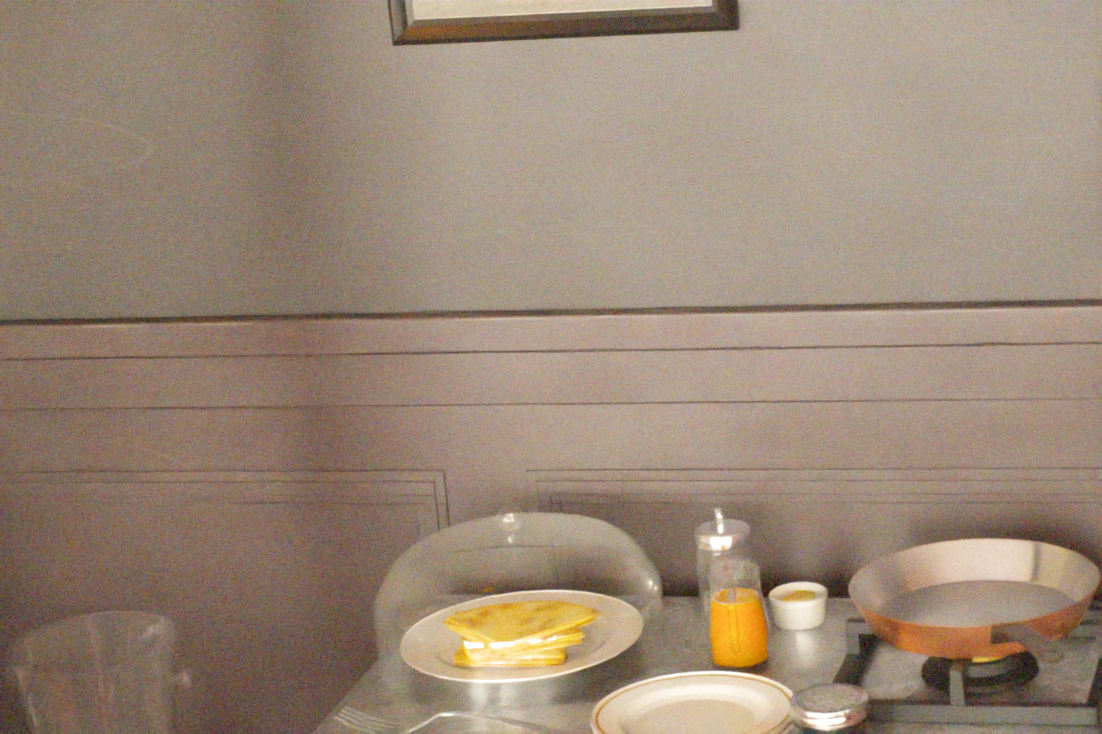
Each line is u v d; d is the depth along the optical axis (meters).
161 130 3.552
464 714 3.140
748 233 3.388
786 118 3.343
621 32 3.349
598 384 3.469
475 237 3.478
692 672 3.179
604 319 3.432
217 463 3.641
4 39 3.578
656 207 3.410
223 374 3.596
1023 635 2.932
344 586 3.636
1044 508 3.374
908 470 3.402
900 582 3.256
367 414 3.571
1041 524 3.380
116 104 3.559
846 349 3.378
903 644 3.093
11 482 3.717
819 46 3.313
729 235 3.395
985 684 3.127
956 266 3.333
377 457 3.582
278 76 3.495
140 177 3.575
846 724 2.953
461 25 3.406
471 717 3.189
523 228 3.460
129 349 3.606
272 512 3.638
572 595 3.459
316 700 3.685
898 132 3.313
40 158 3.604
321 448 3.599
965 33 3.266
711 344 3.405
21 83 3.586
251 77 3.504
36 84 3.581
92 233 3.610
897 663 3.224
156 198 3.576
